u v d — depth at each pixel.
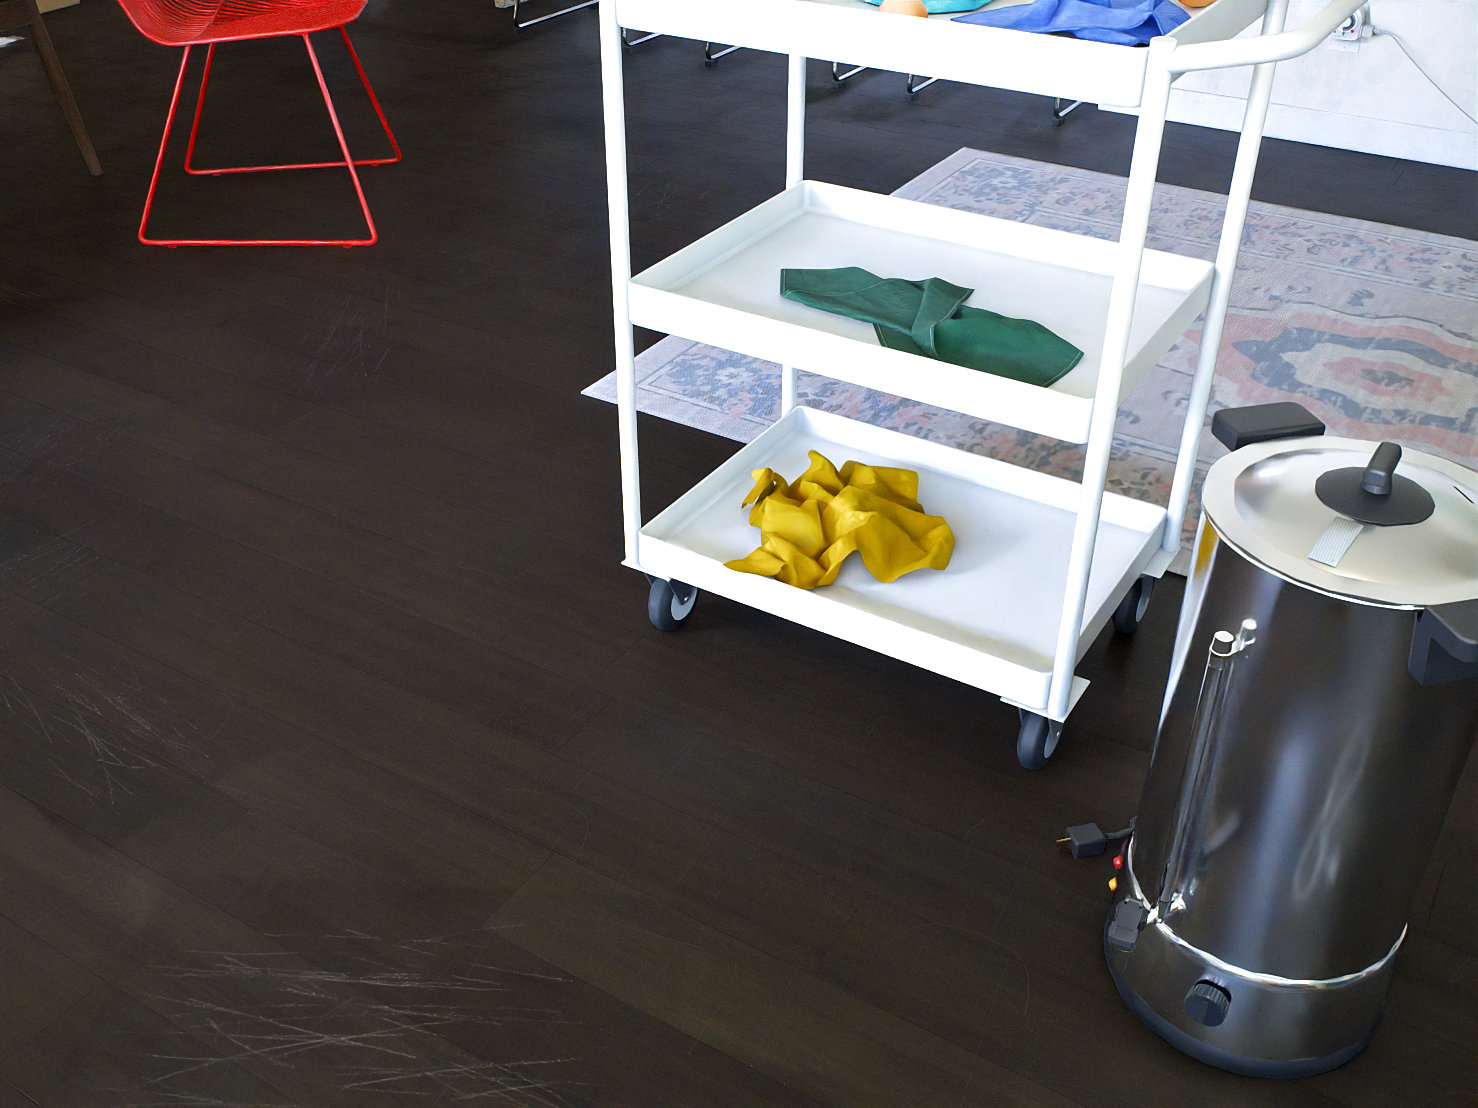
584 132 3.770
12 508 2.208
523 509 2.207
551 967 1.468
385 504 2.219
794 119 1.881
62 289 2.909
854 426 2.084
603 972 1.463
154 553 2.104
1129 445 2.366
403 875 1.574
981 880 1.568
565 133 3.763
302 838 1.620
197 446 2.370
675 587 1.886
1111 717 1.798
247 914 1.527
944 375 1.474
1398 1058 1.377
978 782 1.698
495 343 2.700
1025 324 1.582
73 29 4.667
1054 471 2.295
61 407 2.484
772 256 1.813
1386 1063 1.373
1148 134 1.249
